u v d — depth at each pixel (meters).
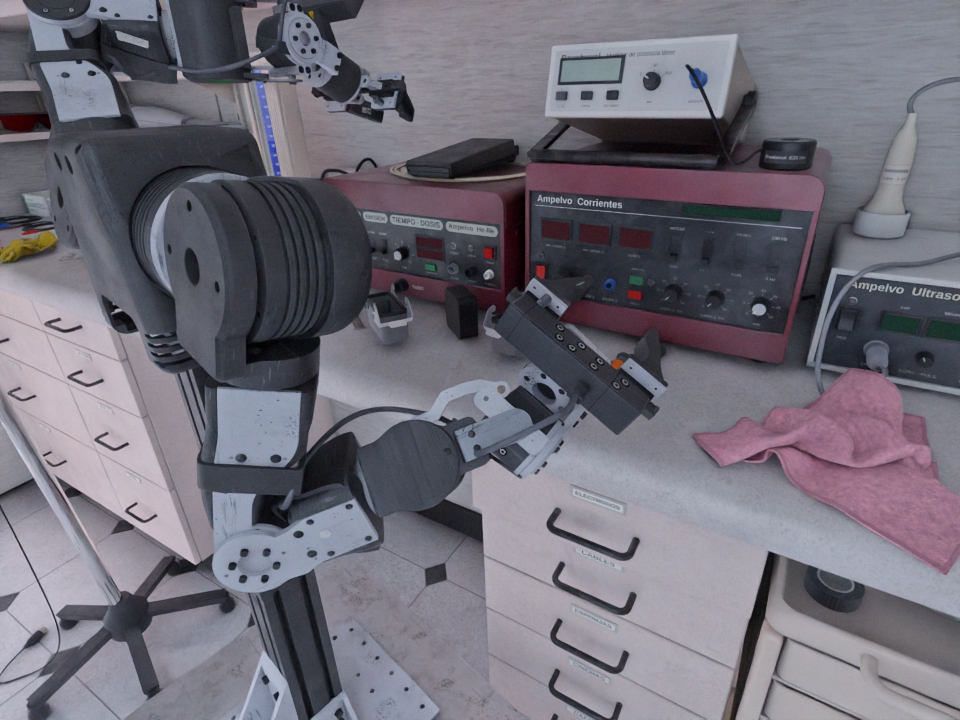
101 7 0.562
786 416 0.584
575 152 0.741
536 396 0.479
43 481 1.132
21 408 1.735
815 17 0.788
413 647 0.852
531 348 0.408
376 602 0.927
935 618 0.579
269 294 0.300
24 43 1.712
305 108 1.350
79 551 1.229
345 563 1.004
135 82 1.656
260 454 0.368
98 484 1.642
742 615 0.575
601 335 0.837
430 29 1.098
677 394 0.677
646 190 0.712
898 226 0.746
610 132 0.873
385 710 0.759
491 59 1.057
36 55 0.533
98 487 1.654
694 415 0.634
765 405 0.649
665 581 0.612
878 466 0.521
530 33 1.000
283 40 0.626
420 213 0.893
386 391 0.720
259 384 0.343
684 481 0.540
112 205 0.357
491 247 0.853
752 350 0.724
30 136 1.610
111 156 0.353
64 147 0.367
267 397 0.351
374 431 1.738
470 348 0.809
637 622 0.692
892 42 0.758
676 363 0.749
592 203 0.761
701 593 0.592
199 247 0.299
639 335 0.799
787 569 0.637
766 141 0.652
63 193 0.412
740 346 0.730
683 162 0.673
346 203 0.337
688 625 0.649
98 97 0.536
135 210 0.368
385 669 0.811
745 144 0.894
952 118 0.757
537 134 1.069
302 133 1.236
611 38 0.934
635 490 0.560
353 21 1.182
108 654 1.369
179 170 0.380
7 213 1.758
